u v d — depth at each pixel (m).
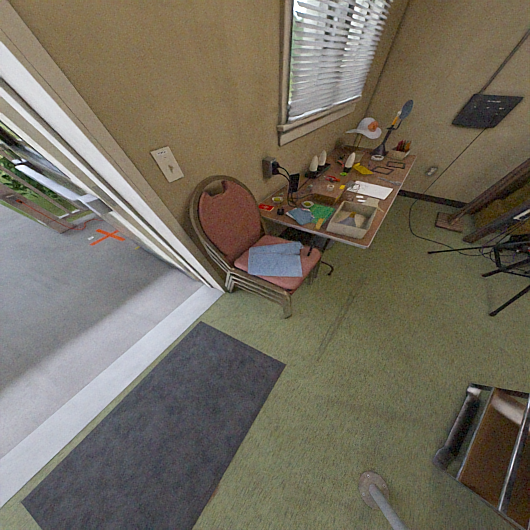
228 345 1.250
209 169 0.725
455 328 1.343
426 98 1.727
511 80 1.453
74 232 2.026
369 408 1.036
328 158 1.688
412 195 2.529
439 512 0.802
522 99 1.504
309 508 0.807
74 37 0.329
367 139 2.208
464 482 0.764
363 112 1.936
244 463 0.894
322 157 1.385
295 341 1.275
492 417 0.902
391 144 2.146
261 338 1.286
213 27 0.487
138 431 0.964
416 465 0.894
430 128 1.887
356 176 1.443
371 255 1.825
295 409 1.031
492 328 1.345
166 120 0.515
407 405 1.046
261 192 1.140
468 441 0.950
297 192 1.257
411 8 1.380
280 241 1.058
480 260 1.790
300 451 0.922
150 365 1.171
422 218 2.243
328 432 0.969
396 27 1.441
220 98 0.606
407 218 2.241
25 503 0.809
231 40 0.539
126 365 1.167
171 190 0.642
